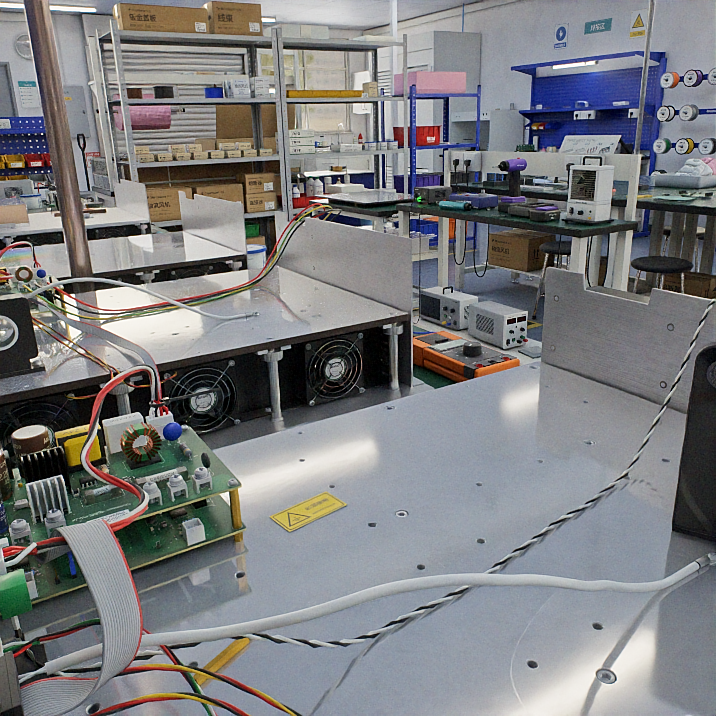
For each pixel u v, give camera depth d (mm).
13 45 8504
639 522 444
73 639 356
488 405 635
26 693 230
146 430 447
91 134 9248
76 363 787
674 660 331
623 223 2550
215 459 458
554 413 614
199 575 405
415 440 569
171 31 4703
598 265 3803
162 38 4894
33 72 8696
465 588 382
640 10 6799
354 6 8752
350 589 388
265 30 5293
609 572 396
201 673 265
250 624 261
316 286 1133
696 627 351
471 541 430
